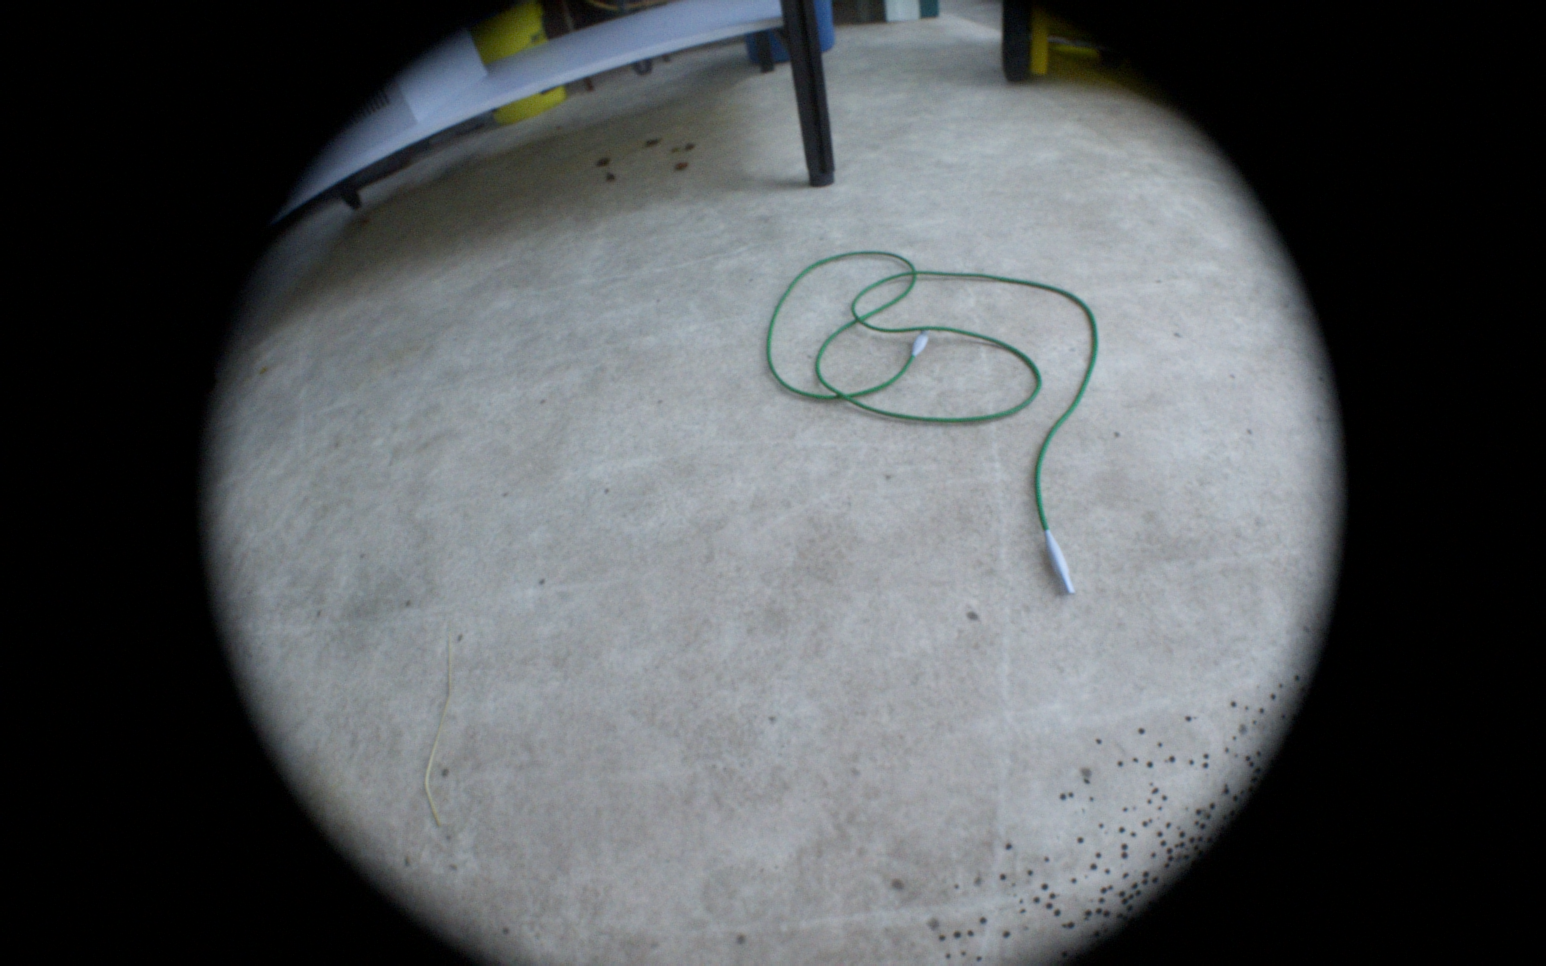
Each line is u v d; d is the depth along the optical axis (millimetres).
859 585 342
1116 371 409
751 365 497
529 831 284
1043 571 323
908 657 308
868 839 254
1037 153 674
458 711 339
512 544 420
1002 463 377
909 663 306
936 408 421
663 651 340
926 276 532
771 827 266
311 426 611
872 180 695
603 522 416
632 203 804
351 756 330
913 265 549
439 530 447
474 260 806
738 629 339
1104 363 416
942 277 526
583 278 676
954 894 231
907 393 437
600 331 586
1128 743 254
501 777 307
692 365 515
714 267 623
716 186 779
